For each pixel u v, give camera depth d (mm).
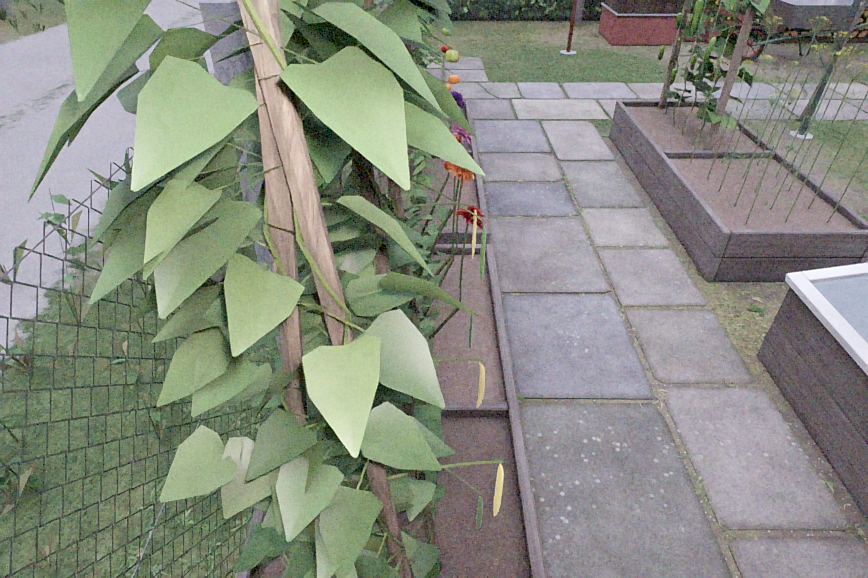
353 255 702
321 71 336
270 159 425
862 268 2128
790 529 1786
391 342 460
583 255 3071
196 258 378
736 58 3187
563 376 2326
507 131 4570
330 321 507
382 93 334
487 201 3588
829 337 1984
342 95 332
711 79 3698
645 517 1817
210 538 1758
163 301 371
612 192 3691
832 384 1969
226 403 590
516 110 4986
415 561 1221
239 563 808
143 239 387
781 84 5626
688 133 3837
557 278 2893
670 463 1984
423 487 1061
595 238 3220
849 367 1889
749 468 1967
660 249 3127
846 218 2890
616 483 1919
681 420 2141
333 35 447
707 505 1856
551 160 4104
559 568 1683
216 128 297
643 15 6693
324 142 495
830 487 1909
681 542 1749
